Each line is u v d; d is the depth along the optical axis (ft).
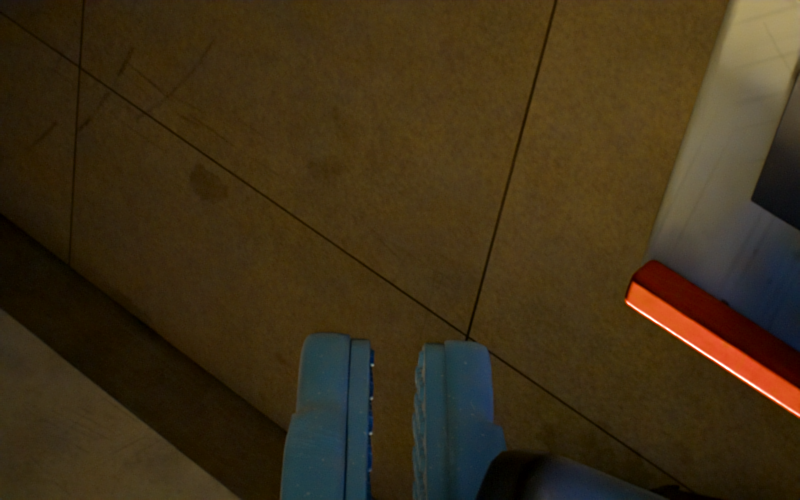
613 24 5.242
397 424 6.769
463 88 5.752
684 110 5.216
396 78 5.929
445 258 6.174
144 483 6.946
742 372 1.863
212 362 7.383
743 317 1.880
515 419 6.320
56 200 7.595
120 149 7.123
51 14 7.015
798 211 1.773
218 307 7.177
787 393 1.836
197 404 7.290
